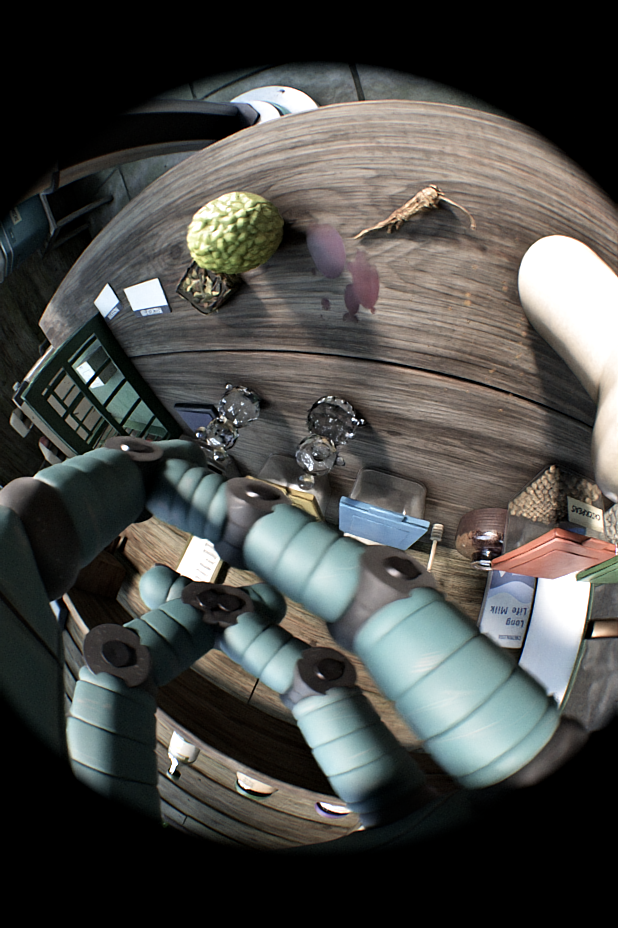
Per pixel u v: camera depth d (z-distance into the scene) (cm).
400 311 14.8
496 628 27.8
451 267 10.6
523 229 5.8
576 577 18.9
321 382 23.8
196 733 18.4
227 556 5.3
